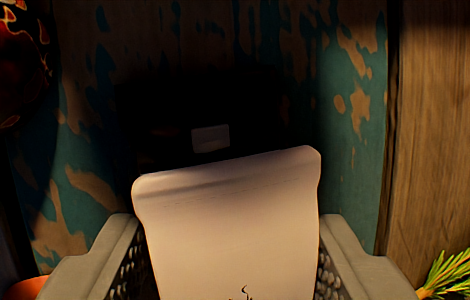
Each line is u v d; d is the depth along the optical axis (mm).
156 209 67
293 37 115
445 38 134
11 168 97
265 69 100
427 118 136
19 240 110
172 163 89
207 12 107
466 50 139
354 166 129
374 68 125
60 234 103
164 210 68
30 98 90
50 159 100
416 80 132
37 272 120
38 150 98
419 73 132
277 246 74
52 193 101
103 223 106
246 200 72
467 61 140
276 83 101
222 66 110
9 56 77
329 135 123
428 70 133
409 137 135
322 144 123
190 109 93
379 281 61
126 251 76
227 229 71
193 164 91
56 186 101
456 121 142
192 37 106
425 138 138
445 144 142
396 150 136
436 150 141
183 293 70
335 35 119
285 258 75
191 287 70
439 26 132
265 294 77
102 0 98
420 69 132
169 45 105
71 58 98
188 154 90
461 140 145
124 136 105
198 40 107
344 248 76
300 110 119
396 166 136
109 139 104
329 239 81
